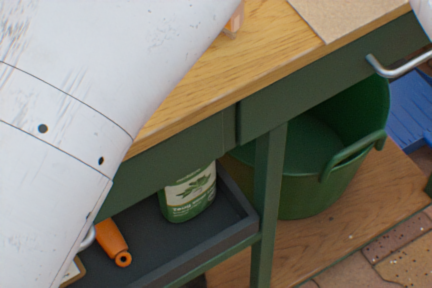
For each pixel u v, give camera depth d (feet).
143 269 3.391
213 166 3.290
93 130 1.025
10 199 0.966
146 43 1.037
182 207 3.366
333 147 4.892
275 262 4.504
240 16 2.389
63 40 1.006
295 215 4.556
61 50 1.005
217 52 2.440
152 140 2.322
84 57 1.014
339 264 5.139
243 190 4.418
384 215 4.652
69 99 1.006
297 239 4.579
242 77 2.387
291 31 2.480
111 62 1.024
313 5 2.522
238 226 3.367
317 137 4.933
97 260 3.417
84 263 3.410
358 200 4.708
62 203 1.005
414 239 5.226
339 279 5.084
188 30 1.057
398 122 5.705
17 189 0.969
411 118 5.721
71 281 3.357
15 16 1.009
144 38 1.035
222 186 3.549
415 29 2.774
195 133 2.461
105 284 3.357
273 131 2.792
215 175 3.386
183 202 3.332
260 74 2.394
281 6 2.536
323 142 4.912
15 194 0.968
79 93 1.011
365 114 4.526
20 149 0.974
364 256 5.166
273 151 2.920
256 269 3.933
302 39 2.462
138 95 1.057
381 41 2.697
